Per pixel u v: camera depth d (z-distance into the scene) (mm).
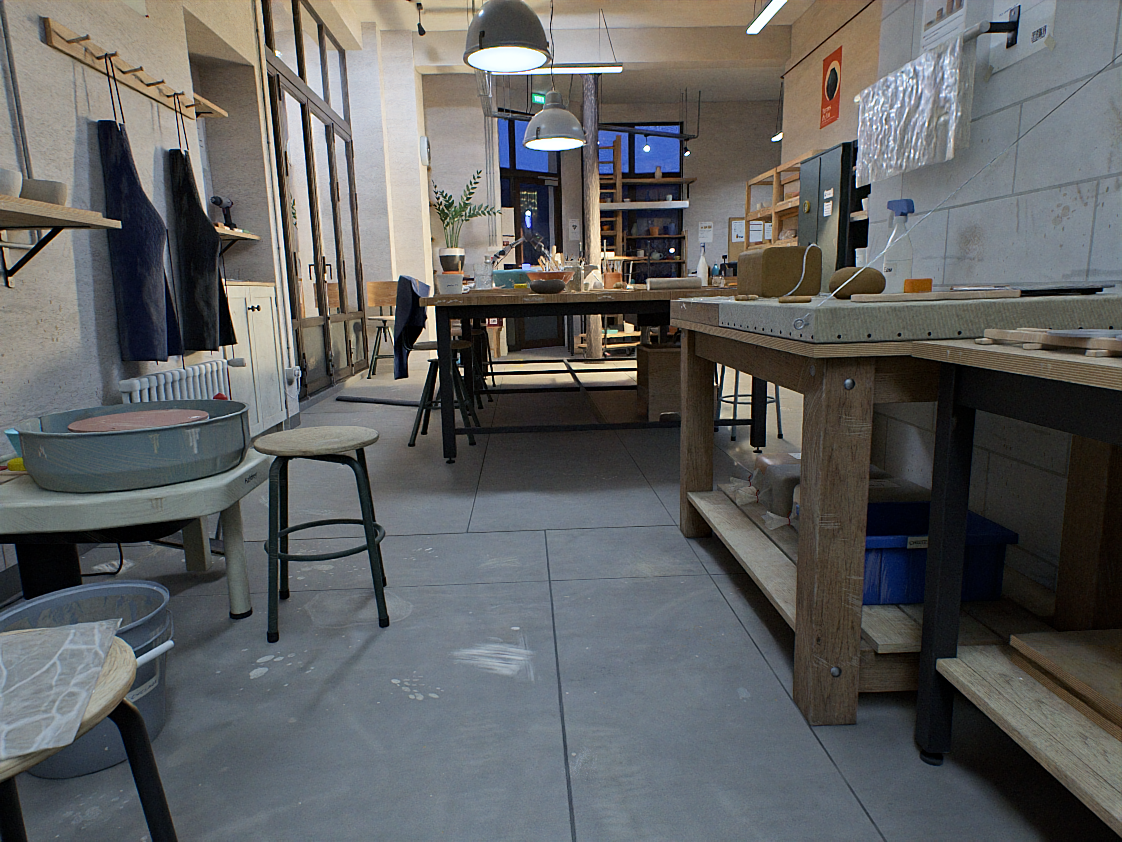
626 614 1851
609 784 1222
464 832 1124
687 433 2331
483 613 1879
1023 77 1642
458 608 1913
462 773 1260
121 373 2667
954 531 1175
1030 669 1152
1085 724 1029
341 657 1673
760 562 1749
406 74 7364
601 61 7447
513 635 1755
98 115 2589
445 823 1144
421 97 7879
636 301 3430
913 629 1398
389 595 2008
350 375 6842
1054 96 1551
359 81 7155
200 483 1679
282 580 1992
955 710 1411
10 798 820
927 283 1866
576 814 1156
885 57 2239
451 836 1117
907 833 1103
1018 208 1666
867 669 1378
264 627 1837
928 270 2033
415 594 2009
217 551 2191
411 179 7546
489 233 9132
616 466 3391
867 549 1479
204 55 3951
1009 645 1250
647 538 2407
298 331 5328
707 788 1207
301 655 1688
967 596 1499
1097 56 1438
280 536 1919
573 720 1404
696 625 1782
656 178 10233
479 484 3138
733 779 1228
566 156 10192
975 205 1820
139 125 2862
